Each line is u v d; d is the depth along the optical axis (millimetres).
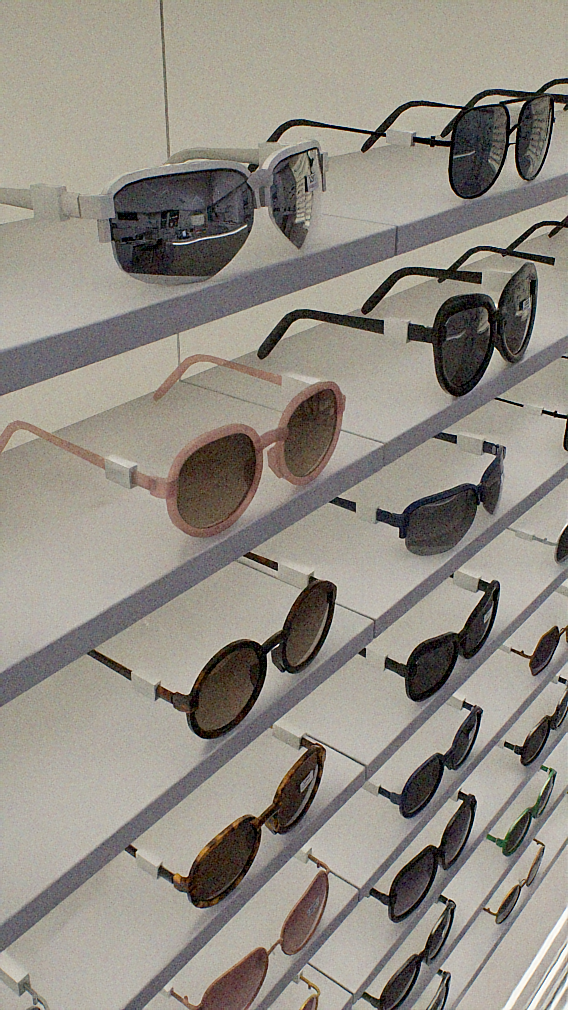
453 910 944
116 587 416
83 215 369
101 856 450
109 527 462
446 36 764
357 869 735
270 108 627
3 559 436
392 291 813
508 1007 1175
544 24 885
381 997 858
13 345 326
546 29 891
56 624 392
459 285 839
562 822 1255
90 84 511
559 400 928
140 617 421
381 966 809
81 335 347
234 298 408
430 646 698
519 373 671
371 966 798
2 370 325
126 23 518
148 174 369
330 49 657
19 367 330
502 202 575
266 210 524
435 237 525
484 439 755
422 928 971
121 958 530
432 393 616
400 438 561
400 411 590
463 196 546
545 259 771
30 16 472
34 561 435
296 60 633
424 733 869
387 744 681
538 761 1012
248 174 396
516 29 847
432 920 980
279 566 586
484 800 961
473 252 810
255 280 415
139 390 608
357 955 807
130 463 432
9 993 512
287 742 638
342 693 730
